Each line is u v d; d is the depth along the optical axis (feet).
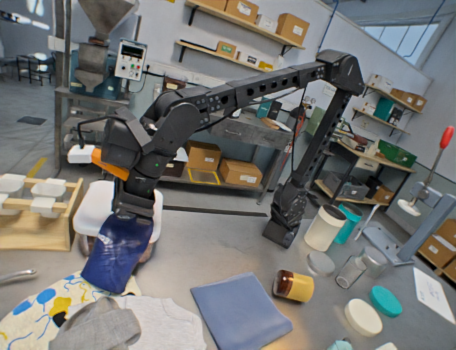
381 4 14.197
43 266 1.408
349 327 1.774
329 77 1.598
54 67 15.030
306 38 8.138
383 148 11.417
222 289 1.737
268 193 10.232
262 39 7.737
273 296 1.859
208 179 8.187
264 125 7.630
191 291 1.643
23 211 1.683
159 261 1.810
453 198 2.437
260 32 7.270
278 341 1.511
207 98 1.263
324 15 7.851
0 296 1.189
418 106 10.599
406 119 11.993
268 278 2.022
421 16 11.775
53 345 0.991
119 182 1.388
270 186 10.229
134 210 1.277
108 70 5.472
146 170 1.271
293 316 1.734
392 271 2.680
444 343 1.924
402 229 11.645
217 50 6.893
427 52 11.325
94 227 1.457
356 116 10.769
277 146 7.928
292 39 7.249
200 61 7.550
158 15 6.446
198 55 7.428
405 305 2.201
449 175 10.061
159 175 1.343
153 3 6.237
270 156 10.442
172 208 7.159
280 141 7.860
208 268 1.916
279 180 11.332
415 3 12.255
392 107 9.996
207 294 1.654
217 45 7.066
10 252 1.407
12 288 1.238
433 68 11.108
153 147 1.149
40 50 15.151
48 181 1.633
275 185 10.331
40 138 8.026
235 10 6.316
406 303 2.232
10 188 1.494
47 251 1.509
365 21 15.272
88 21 5.968
